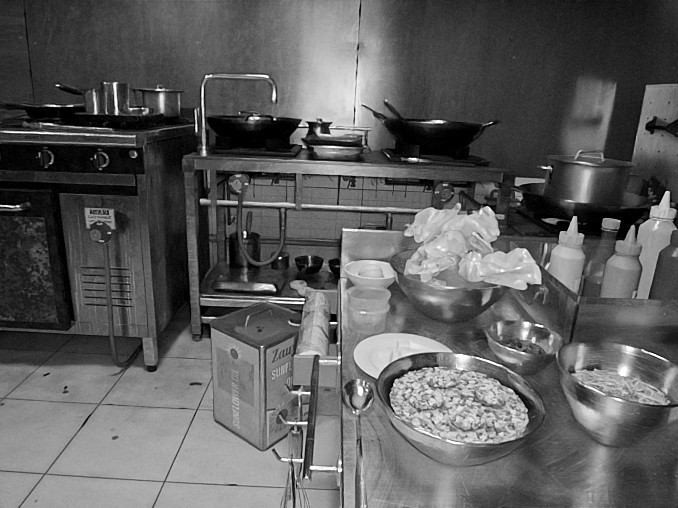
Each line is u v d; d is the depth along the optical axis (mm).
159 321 1790
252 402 1414
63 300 1690
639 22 2233
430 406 570
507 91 2332
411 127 1924
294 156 1940
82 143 1507
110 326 1687
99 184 1614
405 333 906
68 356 1903
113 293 1718
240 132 1938
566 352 677
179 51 2285
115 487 1273
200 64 2303
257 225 2538
